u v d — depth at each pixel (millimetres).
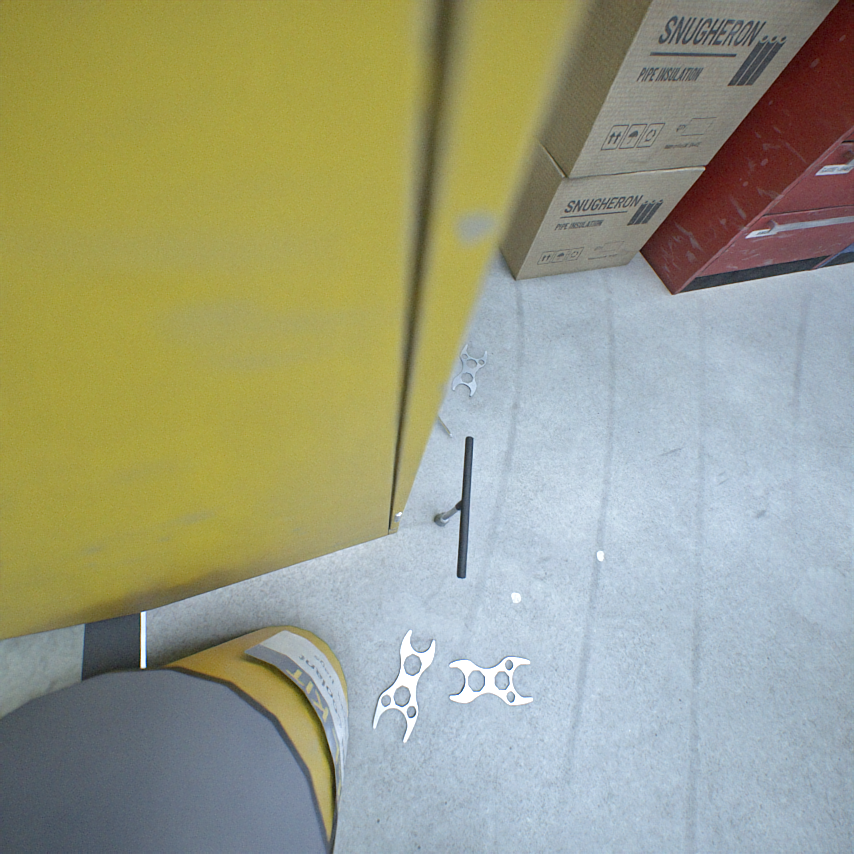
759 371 990
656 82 616
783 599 719
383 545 661
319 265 57
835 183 807
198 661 325
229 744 232
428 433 163
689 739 594
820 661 677
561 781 548
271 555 393
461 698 573
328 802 300
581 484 768
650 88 622
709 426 883
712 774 578
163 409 79
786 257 1078
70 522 124
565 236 908
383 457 170
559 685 602
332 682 446
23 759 214
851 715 643
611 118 648
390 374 97
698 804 559
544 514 728
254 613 588
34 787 208
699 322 1043
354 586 625
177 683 245
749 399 940
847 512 829
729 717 616
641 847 528
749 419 910
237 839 211
